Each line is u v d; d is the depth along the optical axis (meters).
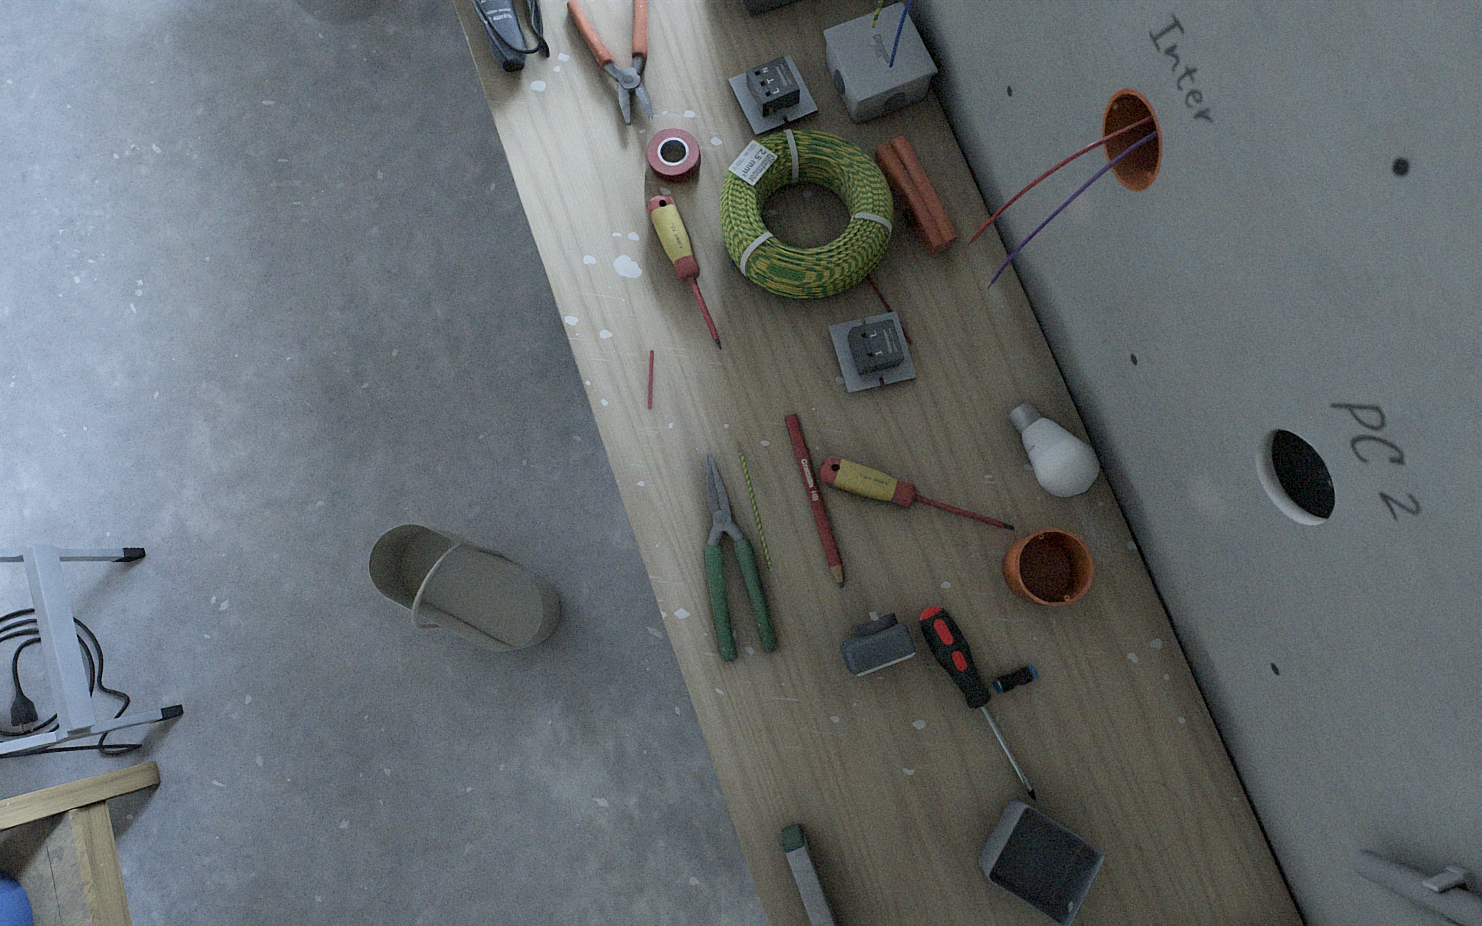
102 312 1.720
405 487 1.654
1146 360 0.647
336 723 1.579
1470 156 0.347
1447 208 0.364
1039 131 0.680
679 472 0.783
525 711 1.581
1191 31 0.474
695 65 0.854
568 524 1.640
